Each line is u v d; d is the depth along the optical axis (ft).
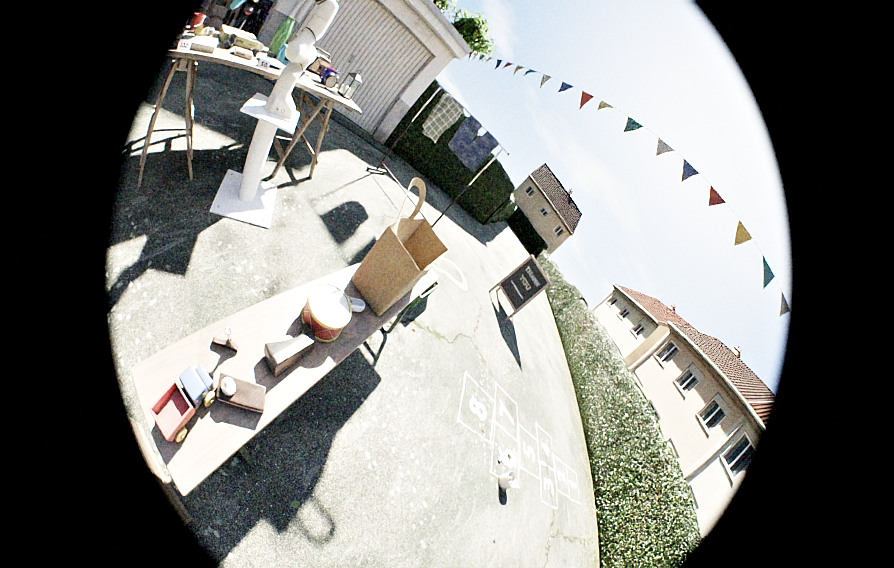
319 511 1.616
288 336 1.529
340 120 10.301
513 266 24.452
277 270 3.271
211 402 0.725
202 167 2.327
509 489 4.152
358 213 6.558
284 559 0.810
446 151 15.853
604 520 5.103
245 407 0.935
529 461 5.451
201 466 0.436
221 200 2.612
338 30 7.068
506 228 51.774
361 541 1.655
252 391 1.013
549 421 8.227
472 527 2.841
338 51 8.026
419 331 5.627
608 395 11.434
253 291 2.665
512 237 49.832
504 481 3.996
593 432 10.283
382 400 3.591
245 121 3.975
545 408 8.723
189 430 0.493
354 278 2.651
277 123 2.425
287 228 3.935
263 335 1.406
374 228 6.811
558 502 4.915
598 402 11.770
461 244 13.269
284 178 4.543
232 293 2.304
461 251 12.435
